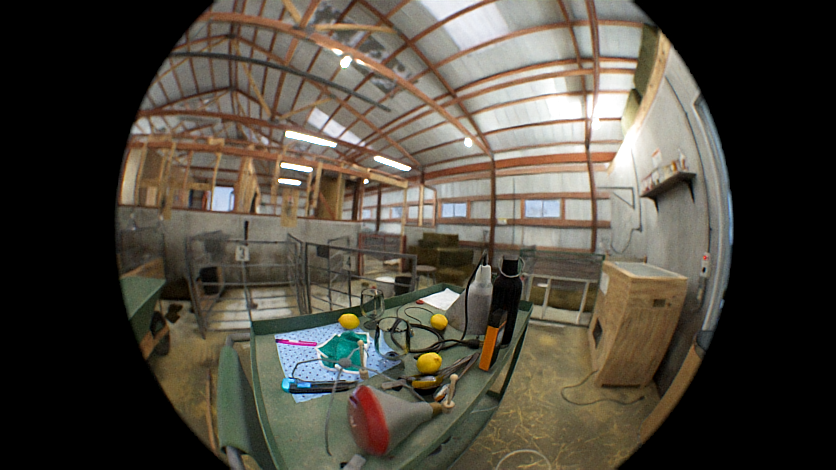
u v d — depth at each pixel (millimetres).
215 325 818
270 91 3039
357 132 4804
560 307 2119
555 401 610
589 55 1039
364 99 1542
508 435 466
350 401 169
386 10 1360
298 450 73
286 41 1633
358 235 3601
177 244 915
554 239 3306
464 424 503
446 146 4621
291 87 3018
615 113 1604
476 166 4583
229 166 5414
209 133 3432
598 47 544
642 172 994
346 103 3606
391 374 320
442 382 282
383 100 3431
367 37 1876
